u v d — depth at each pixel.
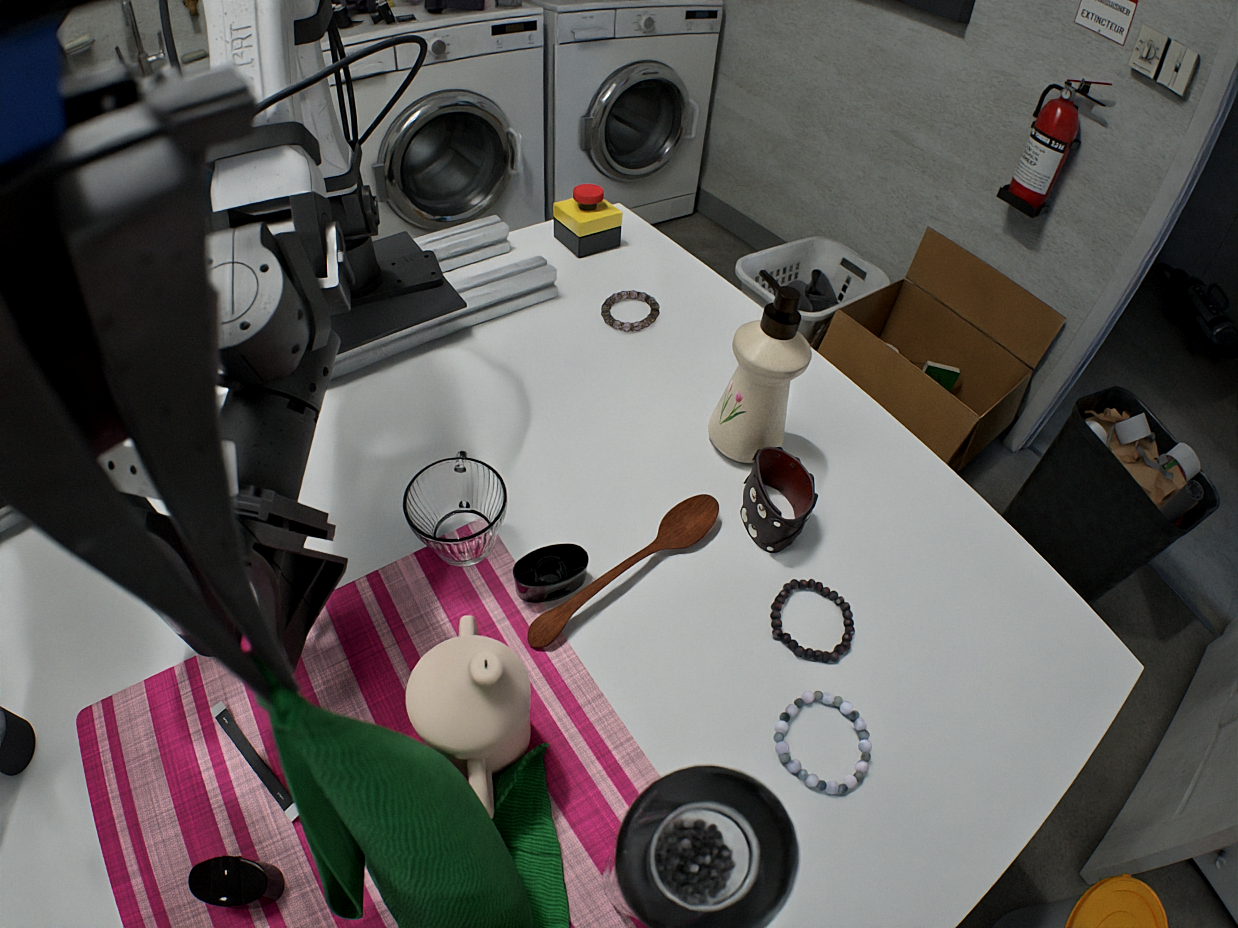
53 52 0.051
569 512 0.531
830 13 1.552
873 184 1.755
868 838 0.361
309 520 0.328
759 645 0.456
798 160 1.965
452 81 1.565
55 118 0.058
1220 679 1.023
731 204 2.355
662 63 1.878
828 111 1.758
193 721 0.394
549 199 2.108
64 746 0.366
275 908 0.319
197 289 0.081
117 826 0.336
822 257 1.997
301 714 0.131
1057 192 1.257
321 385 0.337
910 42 1.394
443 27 1.436
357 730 0.160
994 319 1.551
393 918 0.324
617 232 0.789
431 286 0.657
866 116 1.650
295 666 0.345
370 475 0.550
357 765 0.157
